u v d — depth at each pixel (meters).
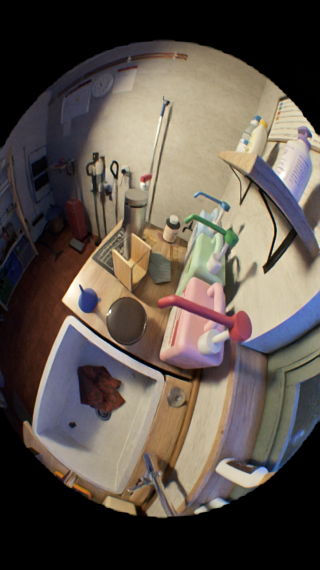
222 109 0.395
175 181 0.967
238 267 0.408
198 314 0.154
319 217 0.067
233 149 0.595
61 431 0.204
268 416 0.133
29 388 0.467
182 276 0.511
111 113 0.573
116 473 0.157
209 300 0.305
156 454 0.208
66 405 0.326
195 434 0.226
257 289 0.270
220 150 0.649
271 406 0.146
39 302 1.039
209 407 0.254
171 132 0.672
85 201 1.406
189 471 0.121
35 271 1.187
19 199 0.675
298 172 0.063
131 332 0.372
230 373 0.233
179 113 0.535
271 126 0.158
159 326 0.469
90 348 0.534
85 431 0.290
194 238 0.540
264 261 0.264
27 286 1.033
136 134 0.734
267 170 0.079
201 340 0.230
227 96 0.284
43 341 0.864
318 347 0.077
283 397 0.128
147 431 0.263
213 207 1.001
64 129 0.601
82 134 0.717
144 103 0.504
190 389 0.362
